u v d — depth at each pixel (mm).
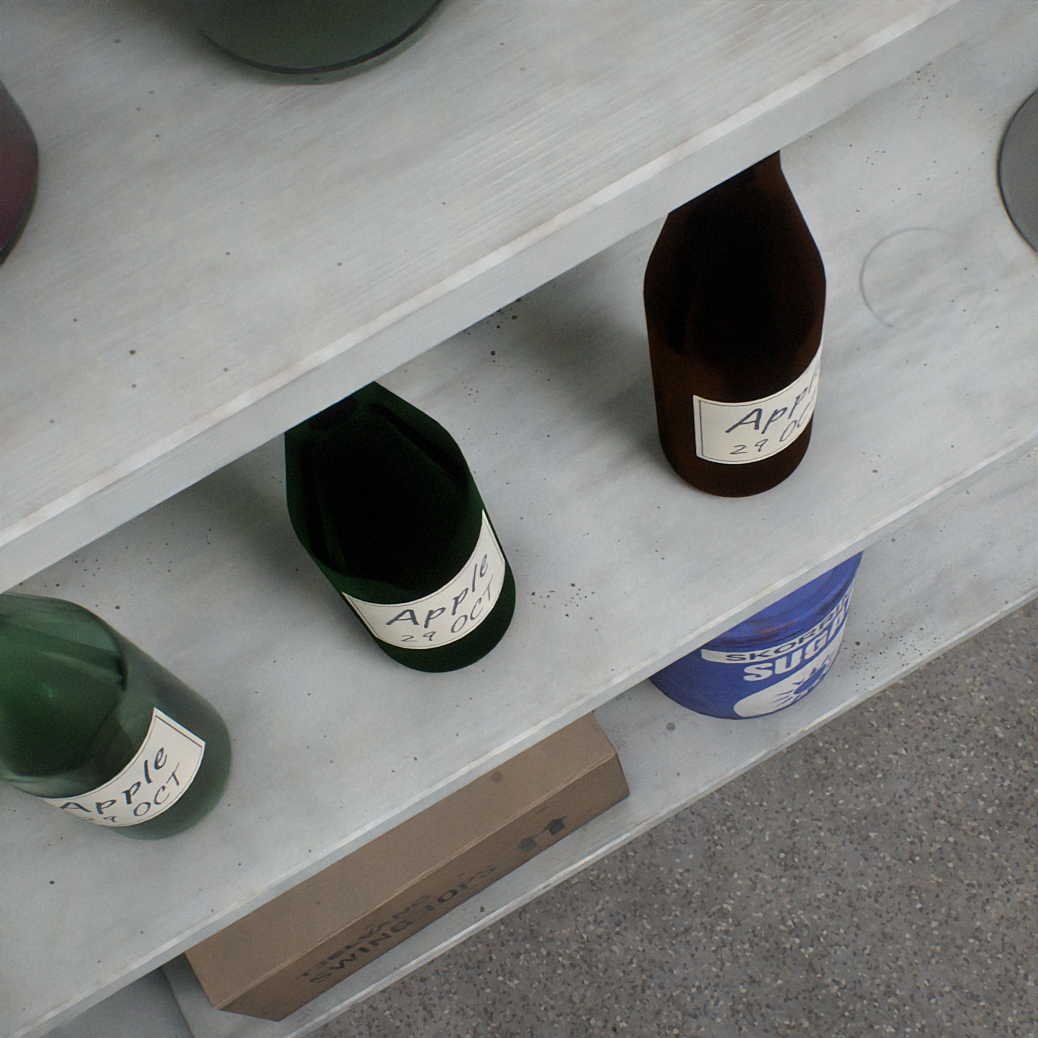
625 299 737
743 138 351
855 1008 1016
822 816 1059
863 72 354
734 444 635
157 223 354
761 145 358
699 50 351
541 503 708
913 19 348
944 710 1072
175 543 724
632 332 731
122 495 342
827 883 1044
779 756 1076
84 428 339
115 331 346
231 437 346
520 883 990
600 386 723
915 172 740
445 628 627
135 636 711
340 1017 1055
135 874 674
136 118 365
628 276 741
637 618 684
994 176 734
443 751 675
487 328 741
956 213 730
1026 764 1054
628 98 350
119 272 351
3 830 688
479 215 344
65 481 335
